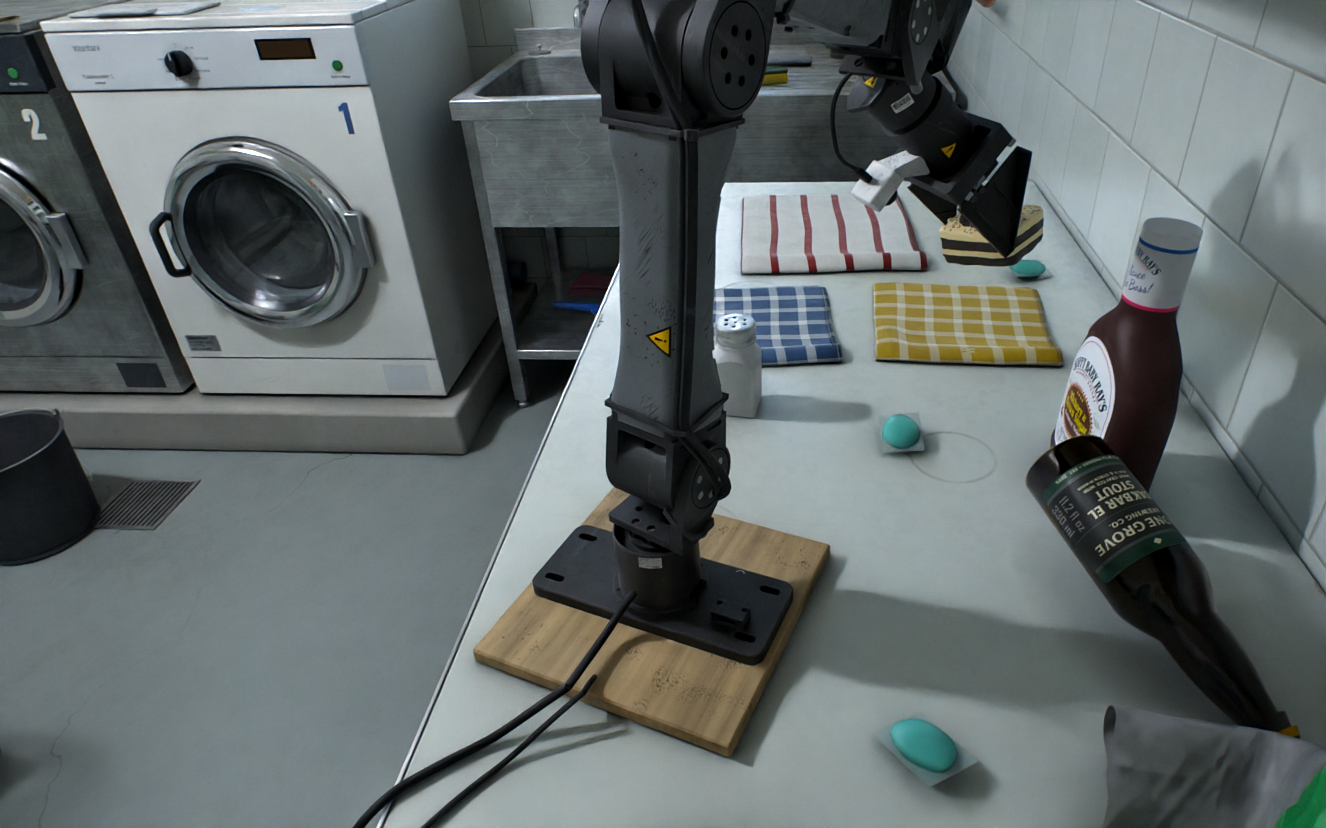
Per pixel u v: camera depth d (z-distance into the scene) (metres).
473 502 2.191
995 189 0.756
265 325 2.259
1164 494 0.739
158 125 1.981
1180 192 0.892
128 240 2.199
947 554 0.686
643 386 0.542
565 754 0.545
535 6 2.501
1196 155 0.858
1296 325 0.685
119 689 1.728
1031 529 0.707
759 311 1.048
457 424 2.306
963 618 0.629
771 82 2.092
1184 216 0.882
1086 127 1.181
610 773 0.533
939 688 0.578
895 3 0.615
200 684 1.731
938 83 0.721
